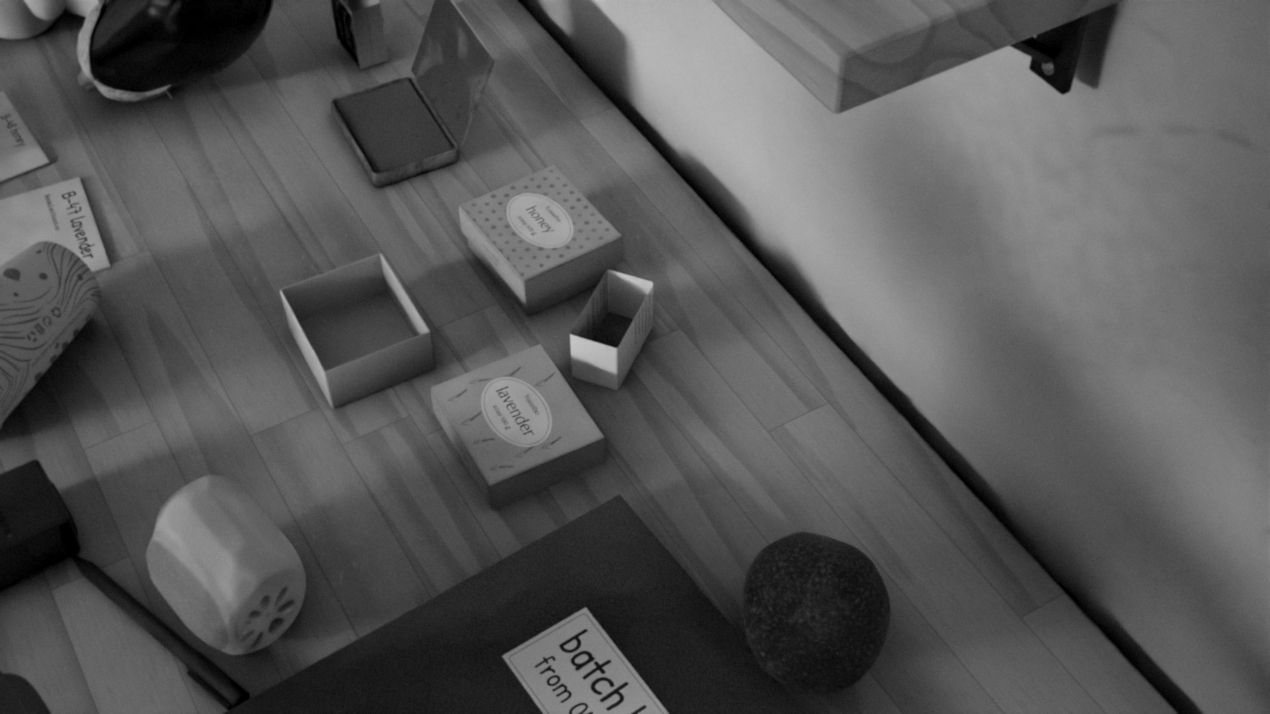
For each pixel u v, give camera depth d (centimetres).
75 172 104.0
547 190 97.1
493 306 95.0
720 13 92.5
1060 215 71.1
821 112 86.5
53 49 113.5
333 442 87.8
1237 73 58.5
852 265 89.9
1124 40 63.1
